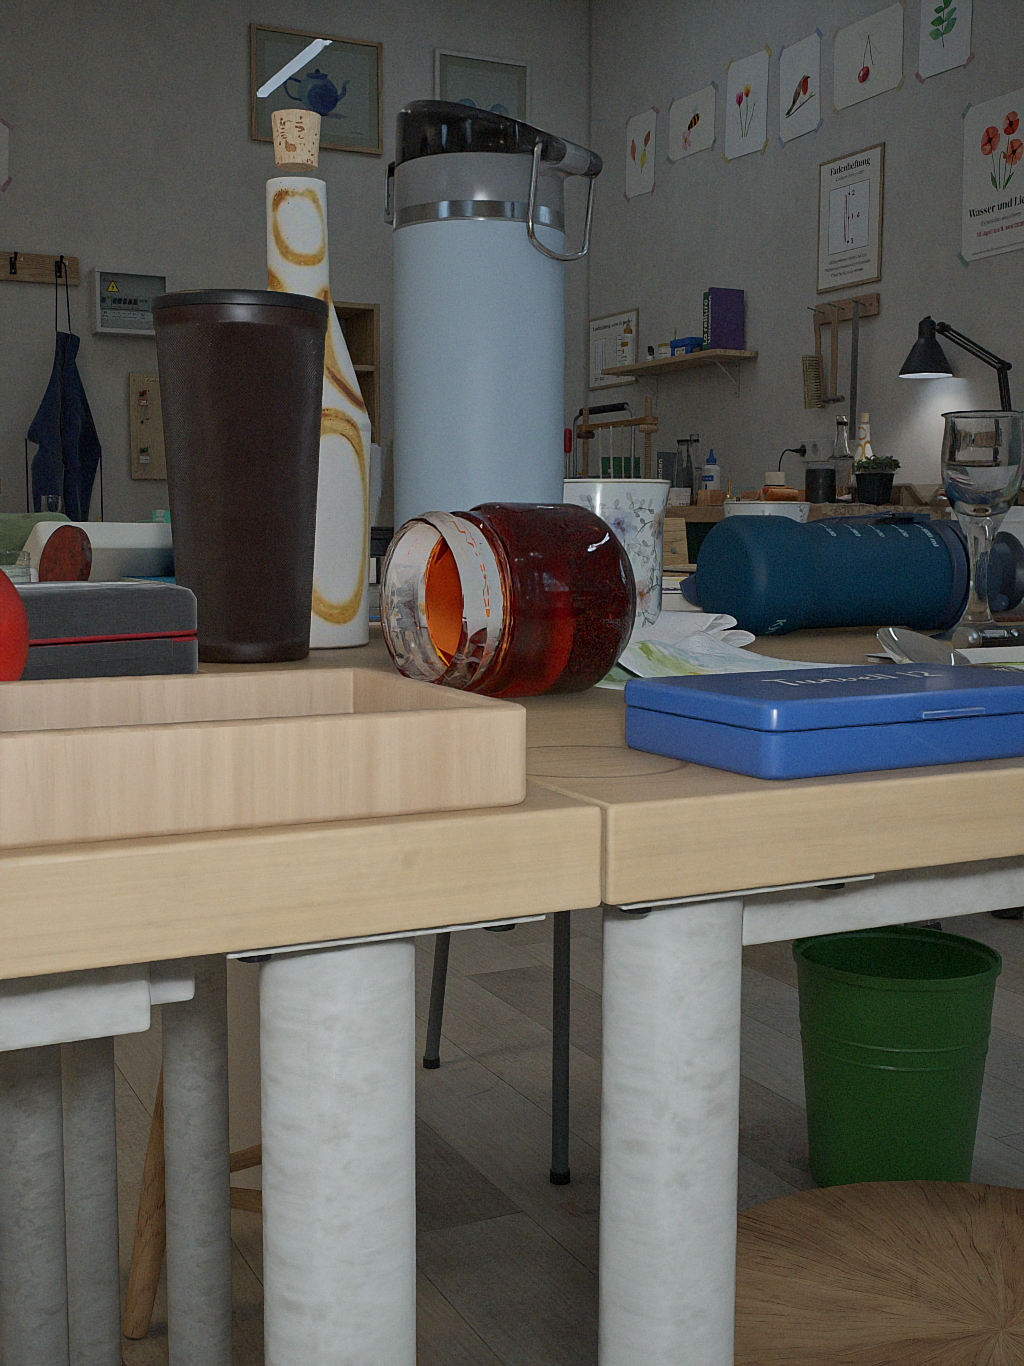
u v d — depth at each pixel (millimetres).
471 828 350
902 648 662
